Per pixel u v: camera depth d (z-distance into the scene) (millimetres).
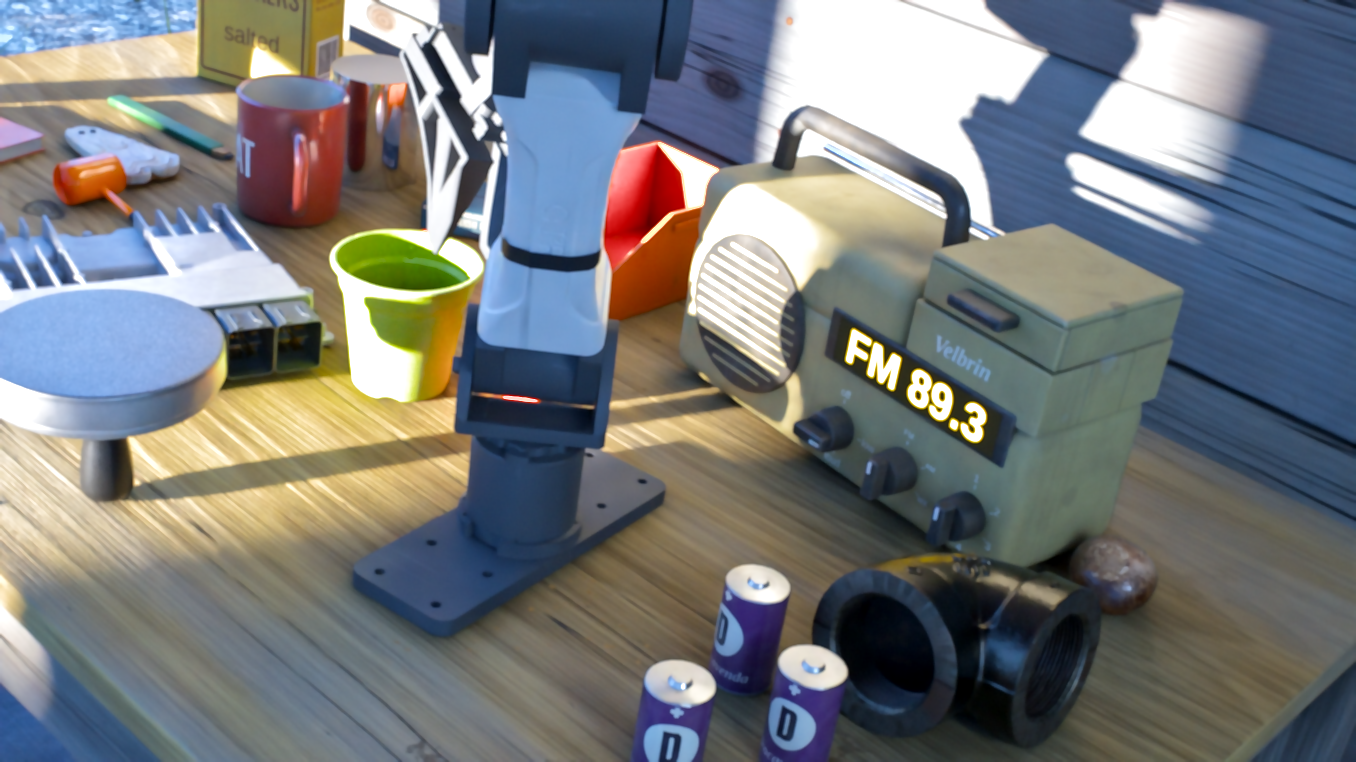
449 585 896
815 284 1040
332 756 784
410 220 1332
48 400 841
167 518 932
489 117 977
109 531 914
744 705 859
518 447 907
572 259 813
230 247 1161
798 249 1046
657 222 1370
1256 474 1202
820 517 1028
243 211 1291
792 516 1024
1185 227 1191
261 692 816
